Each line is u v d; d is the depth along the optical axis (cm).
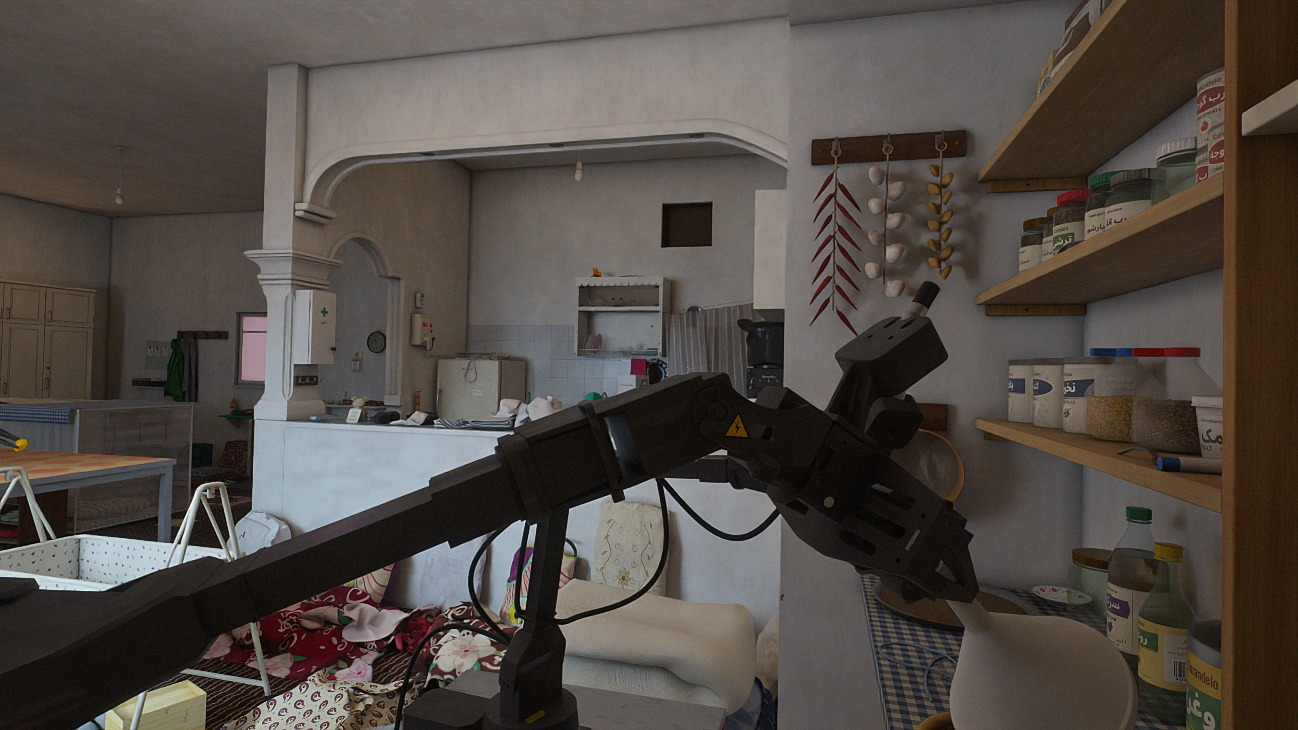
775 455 34.0
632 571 329.1
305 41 382.4
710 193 570.8
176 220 843.6
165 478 363.7
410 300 538.7
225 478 754.0
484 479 29.8
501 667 86.3
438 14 349.9
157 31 374.4
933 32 155.1
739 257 563.3
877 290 156.9
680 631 195.6
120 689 23.7
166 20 362.1
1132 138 121.6
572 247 601.1
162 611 25.2
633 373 551.9
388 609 349.8
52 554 279.2
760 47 347.5
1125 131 118.3
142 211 831.5
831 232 159.8
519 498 30.7
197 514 597.9
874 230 152.3
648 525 331.8
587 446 32.3
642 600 224.7
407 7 343.7
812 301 155.0
